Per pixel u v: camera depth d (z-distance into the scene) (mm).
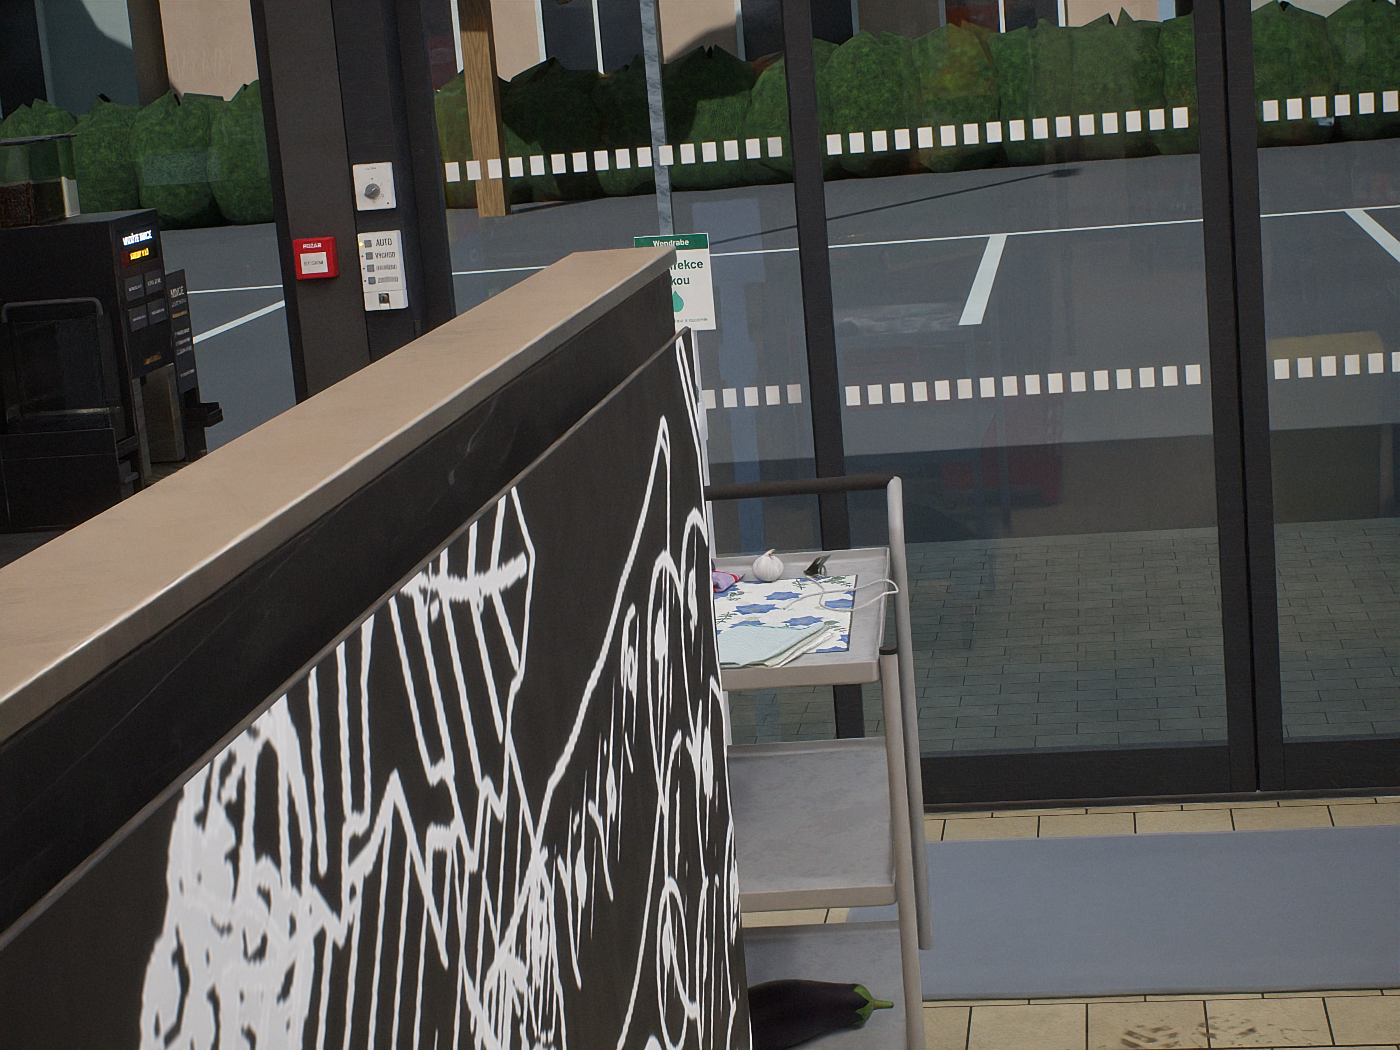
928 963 4999
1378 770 5782
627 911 1239
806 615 4083
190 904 668
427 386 1123
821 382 5785
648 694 1325
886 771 4373
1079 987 4807
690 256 5436
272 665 854
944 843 5676
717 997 1488
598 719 1196
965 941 5097
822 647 3876
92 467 5228
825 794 4276
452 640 943
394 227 5812
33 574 786
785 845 4037
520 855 1029
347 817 805
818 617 4064
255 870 718
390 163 5771
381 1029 829
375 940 828
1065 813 5836
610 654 1233
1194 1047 4519
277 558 865
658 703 1352
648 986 1282
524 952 1027
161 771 751
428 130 5878
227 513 860
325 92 5771
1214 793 5873
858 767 4409
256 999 713
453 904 924
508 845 1011
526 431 1244
